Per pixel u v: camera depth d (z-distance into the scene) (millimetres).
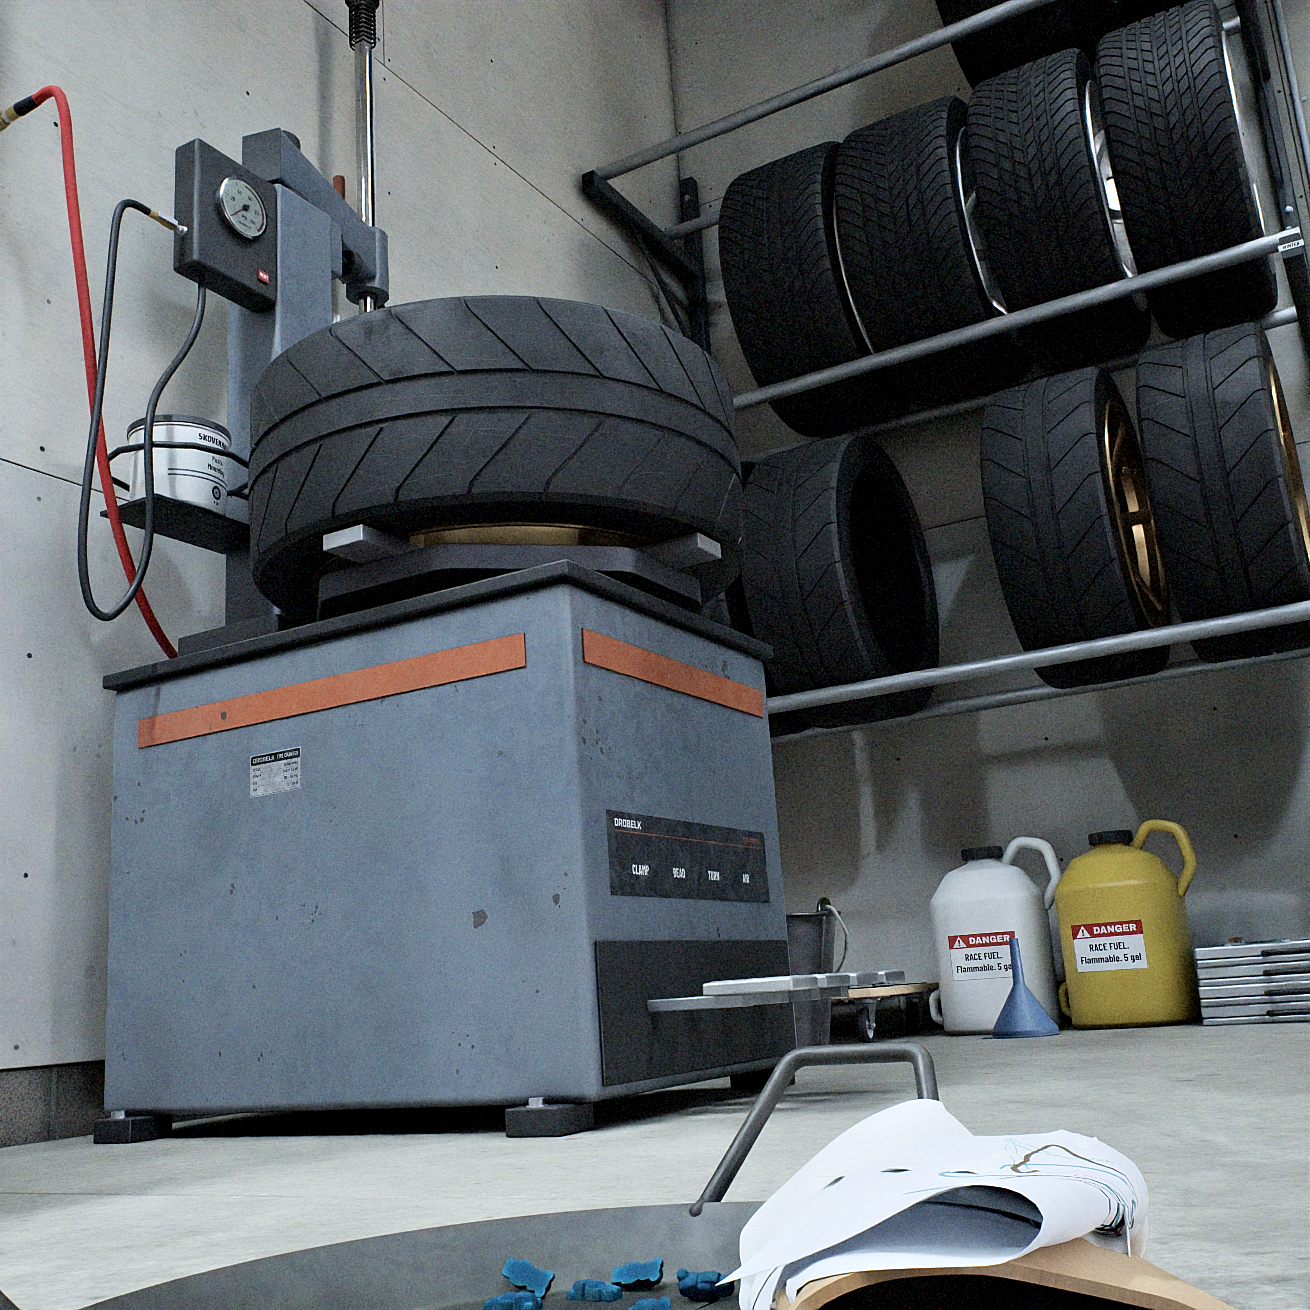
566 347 1703
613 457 1695
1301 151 3408
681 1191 977
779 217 3262
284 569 1824
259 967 1718
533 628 1597
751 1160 1124
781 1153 1157
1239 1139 1042
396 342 1692
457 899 1583
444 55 3266
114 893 1874
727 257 3311
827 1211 462
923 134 3125
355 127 2906
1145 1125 1171
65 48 2249
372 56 2970
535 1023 1501
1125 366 3325
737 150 4265
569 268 3621
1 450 2008
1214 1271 614
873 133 3236
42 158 2168
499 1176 1137
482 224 3281
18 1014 1873
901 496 3503
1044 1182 403
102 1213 1082
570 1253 666
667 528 1770
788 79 4216
